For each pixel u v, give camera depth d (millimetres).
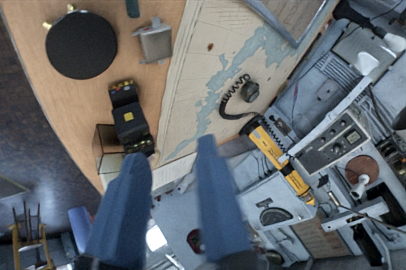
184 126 451
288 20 299
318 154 523
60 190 1593
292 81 761
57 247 2510
